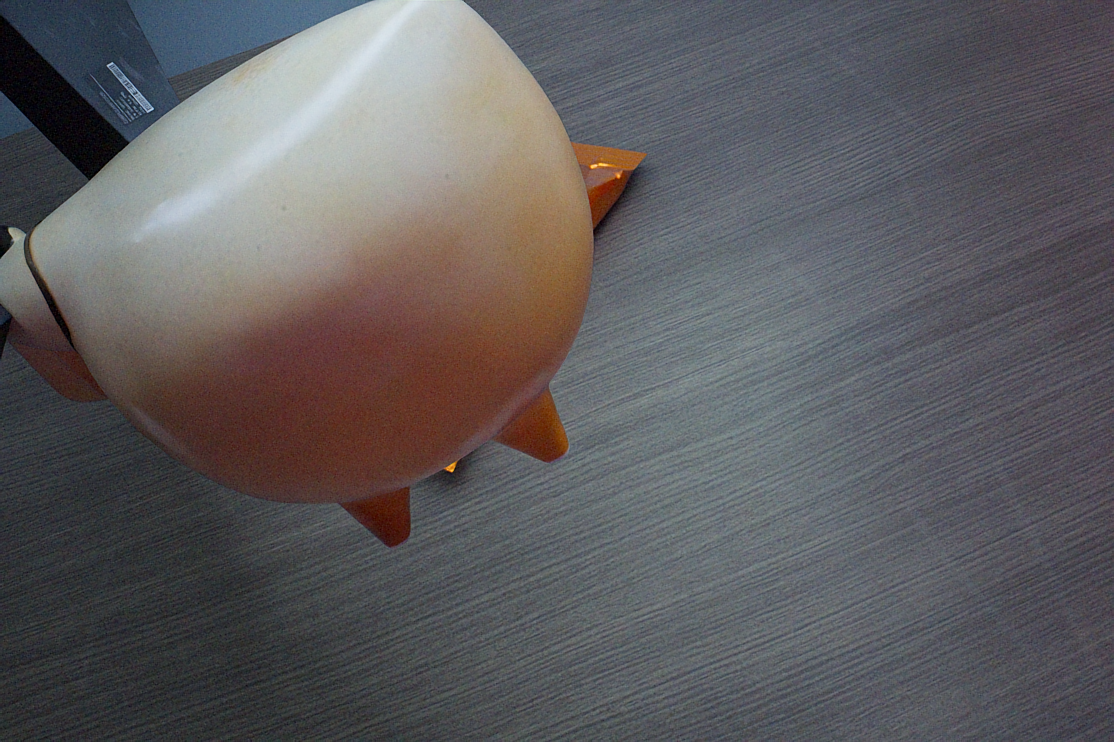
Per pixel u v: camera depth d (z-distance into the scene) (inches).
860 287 30.27
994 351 29.00
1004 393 28.29
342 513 26.86
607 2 36.97
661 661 24.65
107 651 24.81
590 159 32.50
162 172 14.16
